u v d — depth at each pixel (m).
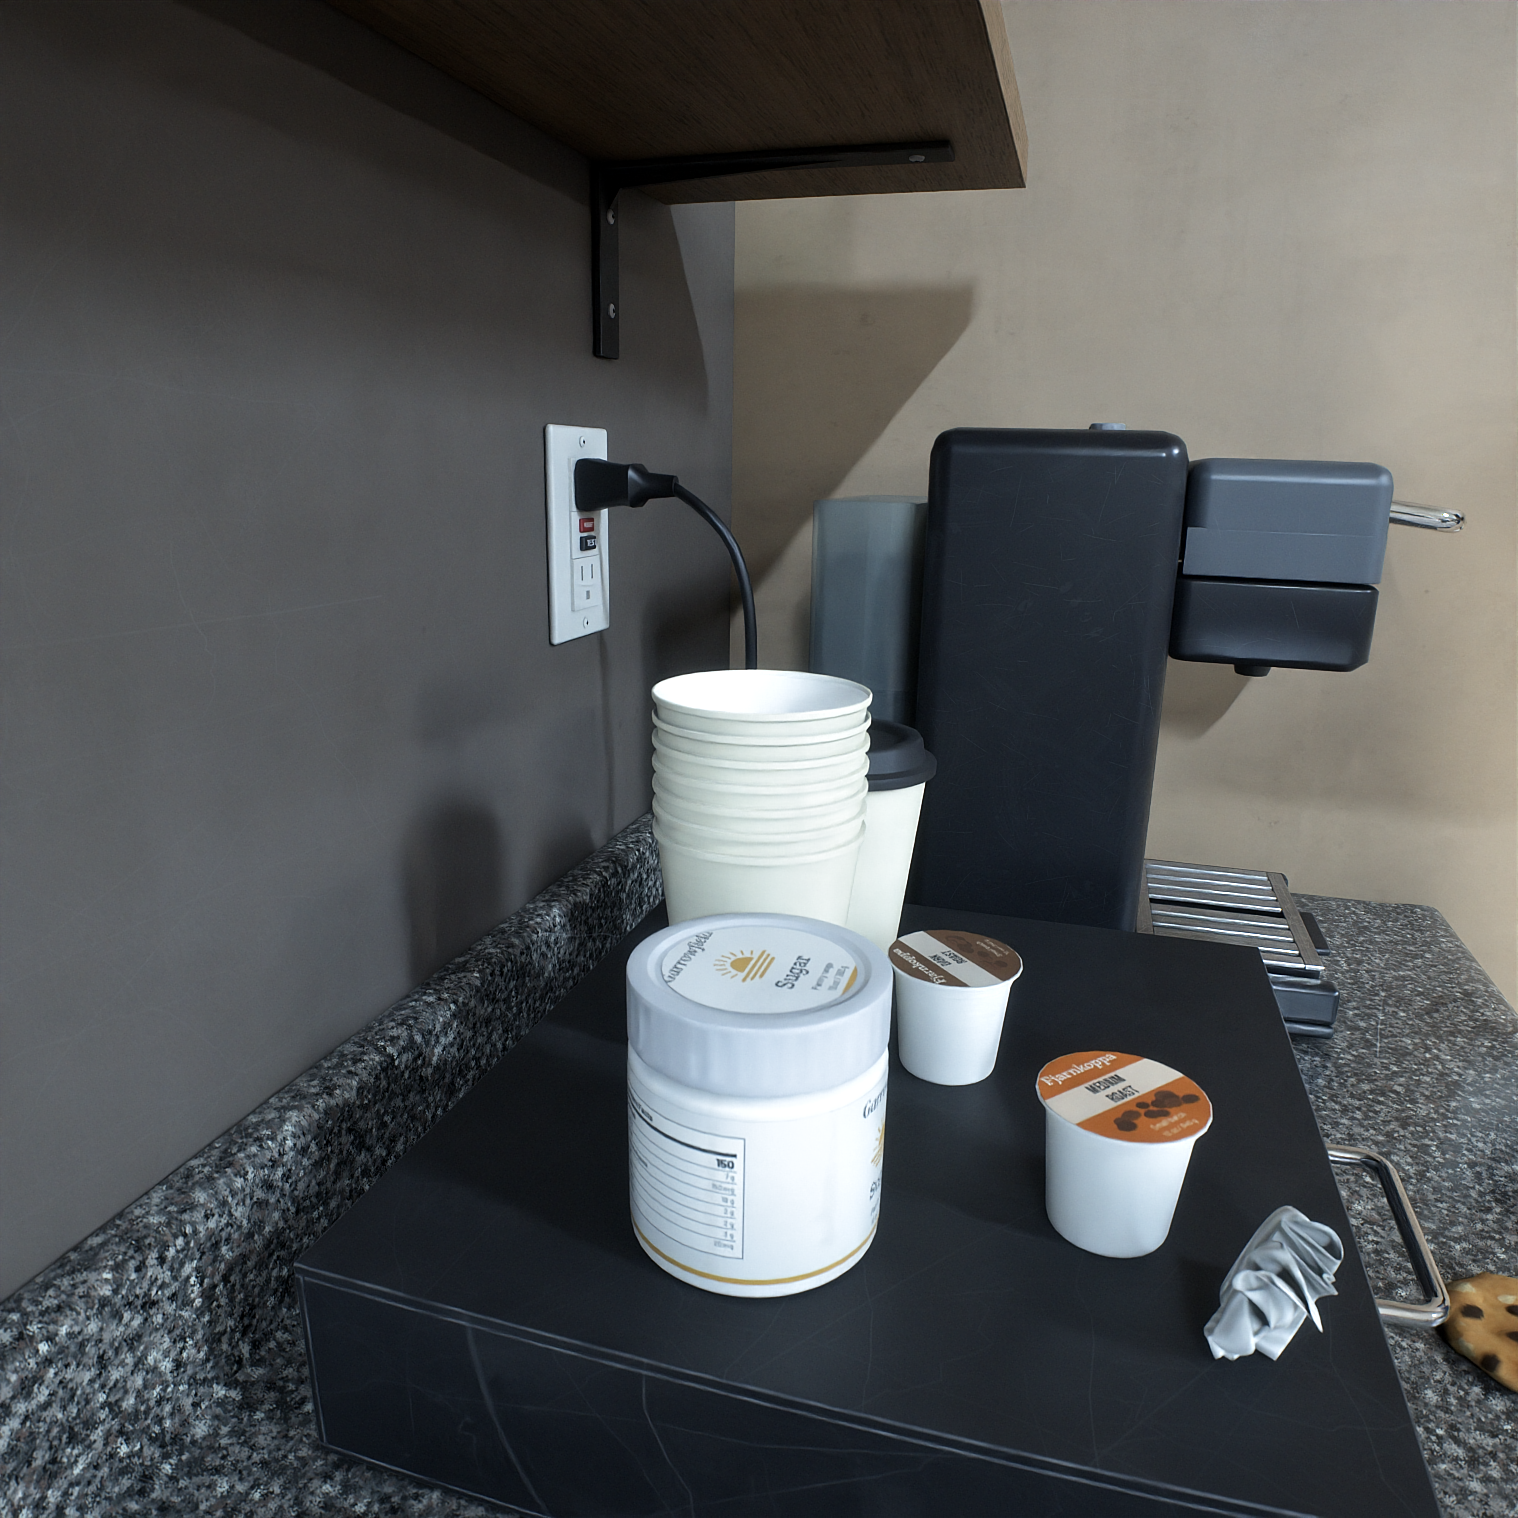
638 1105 0.302
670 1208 0.298
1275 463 0.551
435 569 0.473
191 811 0.350
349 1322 0.306
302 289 0.375
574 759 0.625
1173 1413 0.261
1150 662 0.563
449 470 0.475
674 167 0.564
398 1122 0.442
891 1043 0.436
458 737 0.504
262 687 0.377
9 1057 0.292
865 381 0.802
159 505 0.326
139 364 0.313
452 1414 0.303
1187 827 0.814
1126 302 0.738
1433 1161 0.482
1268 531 0.555
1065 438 0.550
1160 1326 0.289
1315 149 0.682
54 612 0.294
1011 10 0.713
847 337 0.798
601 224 0.579
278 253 0.362
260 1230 0.365
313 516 0.394
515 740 0.556
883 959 0.315
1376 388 0.707
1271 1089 0.405
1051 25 0.708
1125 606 0.559
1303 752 0.777
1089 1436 0.255
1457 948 0.703
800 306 0.802
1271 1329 0.266
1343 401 0.714
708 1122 0.284
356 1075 0.416
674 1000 0.289
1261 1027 0.451
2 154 0.264
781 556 0.853
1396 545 0.726
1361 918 0.755
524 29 0.391
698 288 0.742
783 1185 0.288
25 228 0.273
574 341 0.576
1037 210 0.740
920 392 0.793
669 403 0.712
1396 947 0.708
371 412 0.419
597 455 0.605
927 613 0.593
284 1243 0.378
